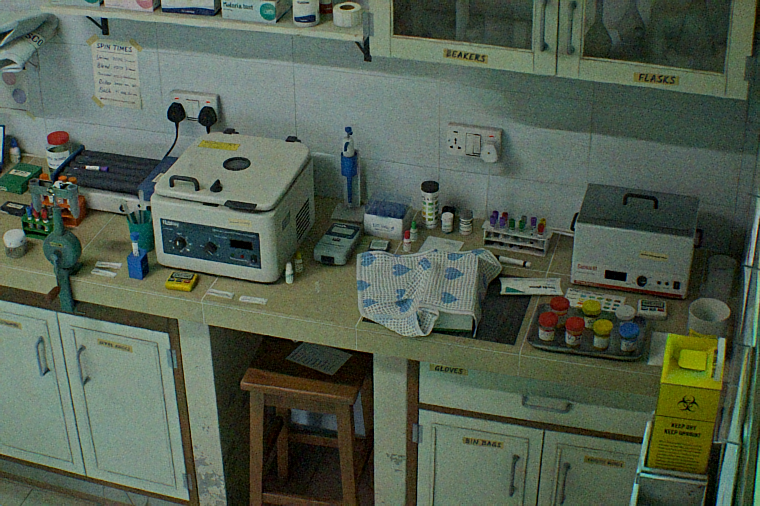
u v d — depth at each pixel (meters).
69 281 3.388
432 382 3.241
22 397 3.760
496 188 3.539
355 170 3.556
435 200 3.514
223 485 3.657
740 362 2.424
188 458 3.650
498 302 3.233
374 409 3.343
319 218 3.620
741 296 2.975
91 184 3.653
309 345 3.577
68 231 3.350
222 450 3.601
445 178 3.575
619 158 3.378
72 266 3.387
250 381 3.442
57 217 3.308
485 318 3.175
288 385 3.423
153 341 3.476
